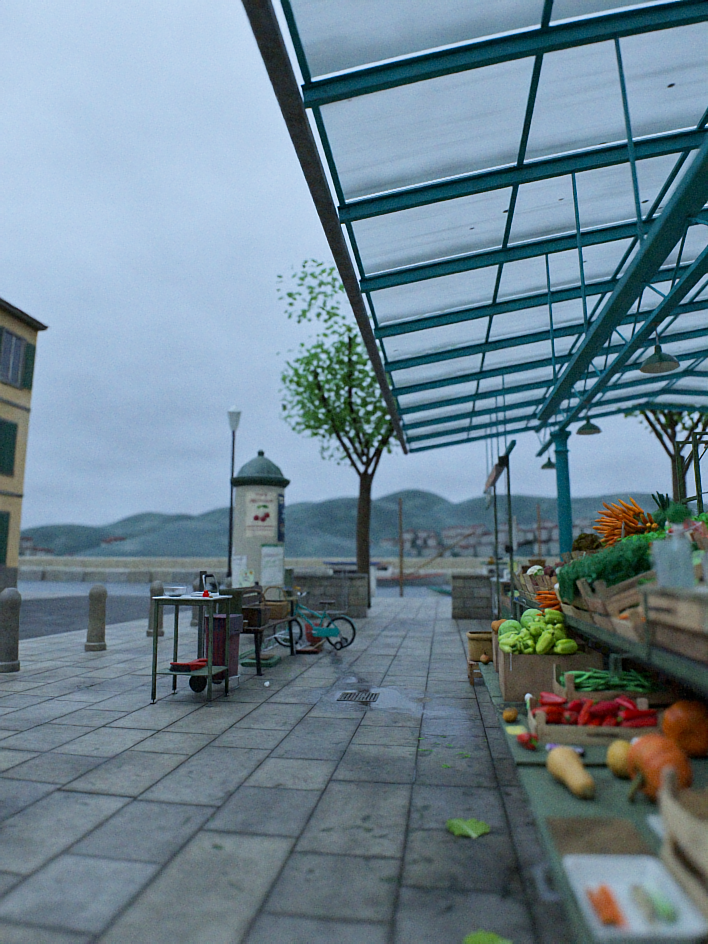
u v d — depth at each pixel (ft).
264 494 34.166
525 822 7.829
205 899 5.943
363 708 14.435
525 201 14.214
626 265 18.490
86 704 14.453
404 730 12.469
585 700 8.025
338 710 14.231
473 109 10.938
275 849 7.098
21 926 5.312
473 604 38.715
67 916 5.527
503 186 12.679
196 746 11.252
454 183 12.821
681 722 6.709
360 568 48.653
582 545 15.998
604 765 6.687
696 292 21.396
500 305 19.525
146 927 5.412
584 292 12.022
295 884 6.280
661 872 3.908
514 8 8.872
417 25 8.950
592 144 12.431
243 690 16.462
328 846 7.191
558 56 9.938
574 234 15.818
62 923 5.405
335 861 6.807
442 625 34.472
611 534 12.650
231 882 6.299
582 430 25.528
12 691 15.660
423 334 21.525
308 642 26.920
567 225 15.598
